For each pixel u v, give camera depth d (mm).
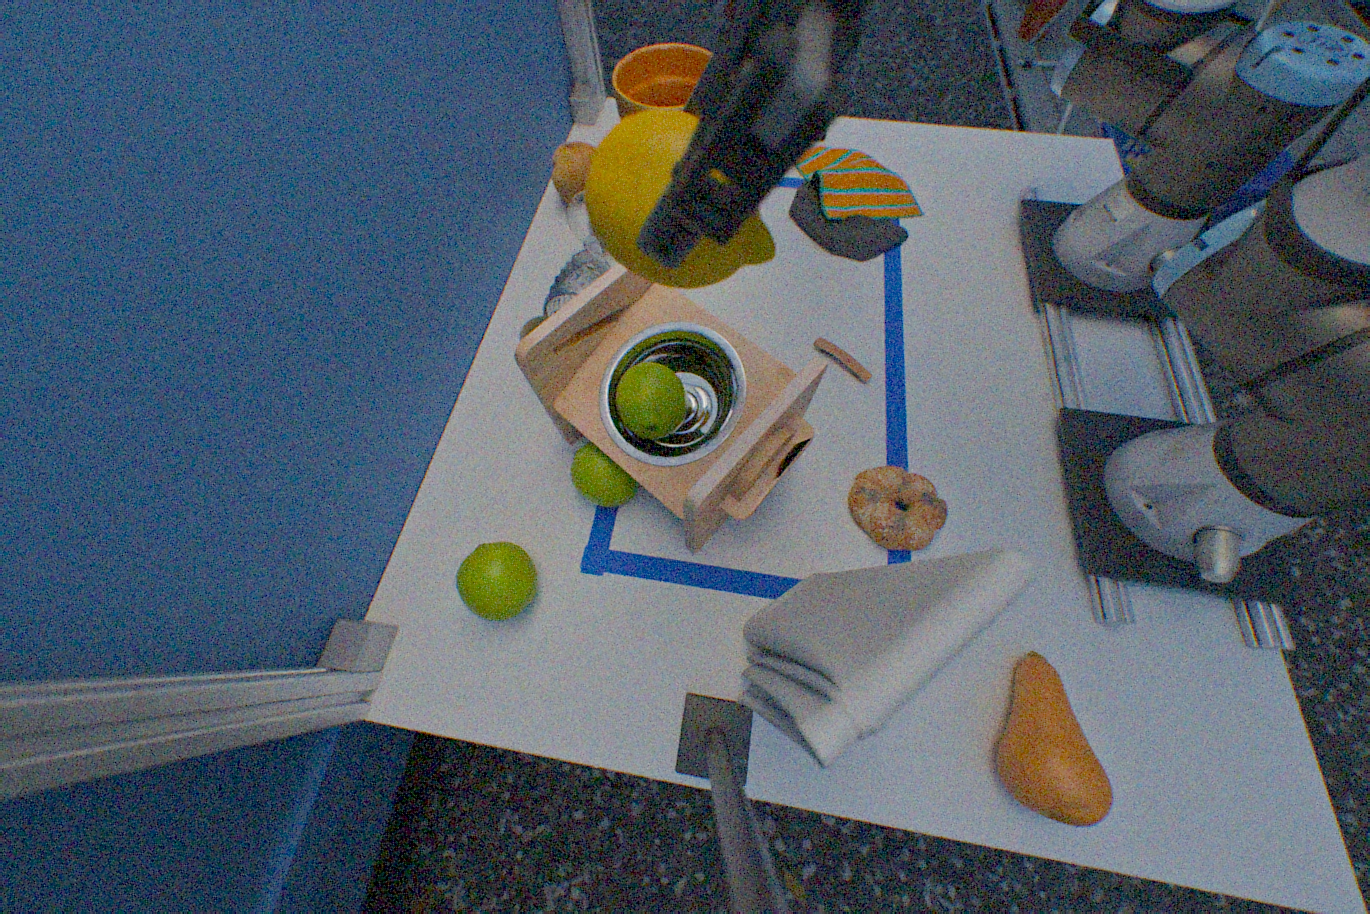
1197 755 367
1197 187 432
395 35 361
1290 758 365
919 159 665
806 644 238
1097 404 497
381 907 682
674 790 947
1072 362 496
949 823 351
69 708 199
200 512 273
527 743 377
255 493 304
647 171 189
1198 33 392
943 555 434
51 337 203
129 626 246
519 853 908
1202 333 346
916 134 688
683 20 2165
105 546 232
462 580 370
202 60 242
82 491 221
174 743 242
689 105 212
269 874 445
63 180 200
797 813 928
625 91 569
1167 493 387
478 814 935
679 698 389
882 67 1984
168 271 241
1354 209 256
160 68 226
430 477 474
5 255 188
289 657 347
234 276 272
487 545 390
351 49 326
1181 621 407
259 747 419
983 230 605
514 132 550
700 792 945
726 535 445
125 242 223
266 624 325
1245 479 338
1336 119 254
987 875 884
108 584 235
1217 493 355
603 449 388
